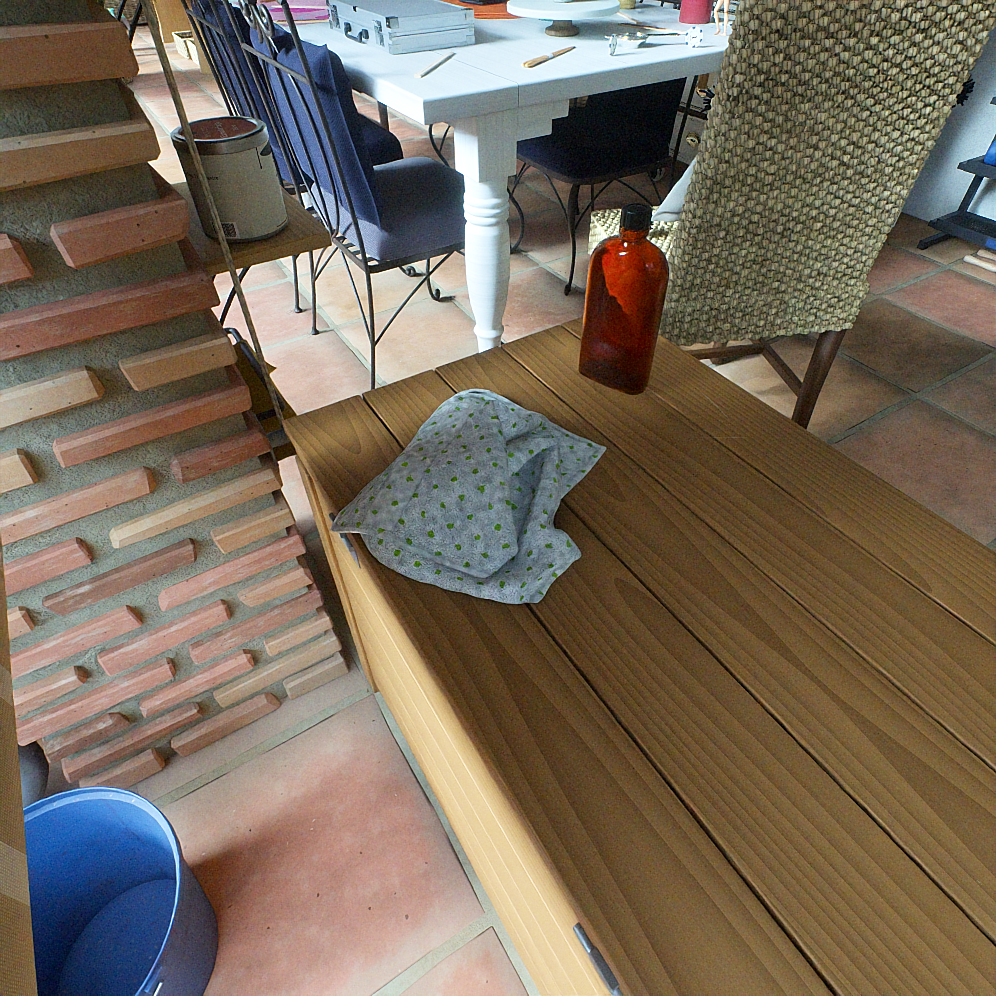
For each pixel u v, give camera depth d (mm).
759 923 388
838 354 1915
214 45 1756
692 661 515
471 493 583
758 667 511
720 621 542
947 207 2534
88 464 682
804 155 1013
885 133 1005
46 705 853
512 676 507
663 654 520
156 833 819
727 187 1031
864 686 498
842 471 674
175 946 705
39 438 639
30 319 557
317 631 1050
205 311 700
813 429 1661
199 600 886
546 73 1252
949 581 570
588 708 487
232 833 978
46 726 857
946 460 1570
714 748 465
